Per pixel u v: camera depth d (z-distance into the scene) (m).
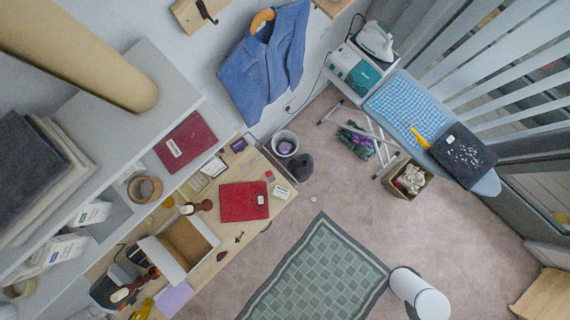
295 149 1.917
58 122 0.459
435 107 1.296
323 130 2.191
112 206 0.734
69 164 0.385
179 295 1.160
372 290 1.980
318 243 2.042
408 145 1.270
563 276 1.796
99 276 1.203
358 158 2.147
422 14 1.150
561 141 1.040
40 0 0.245
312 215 2.082
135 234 1.230
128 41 0.484
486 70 1.090
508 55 0.974
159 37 0.529
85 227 0.726
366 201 2.090
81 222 0.636
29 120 0.402
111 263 1.211
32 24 0.240
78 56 0.294
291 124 2.206
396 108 1.298
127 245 1.223
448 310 1.554
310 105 2.229
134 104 0.424
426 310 1.552
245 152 1.281
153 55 0.480
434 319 1.546
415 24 1.221
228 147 1.287
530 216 1.752
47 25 0.253
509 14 0.857
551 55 0.862
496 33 0.961
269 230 2.070
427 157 1.258
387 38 1.111
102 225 0.726
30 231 0.419
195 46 0.630
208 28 0.616
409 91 1.312
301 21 0.818
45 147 0.373
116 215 0.730
